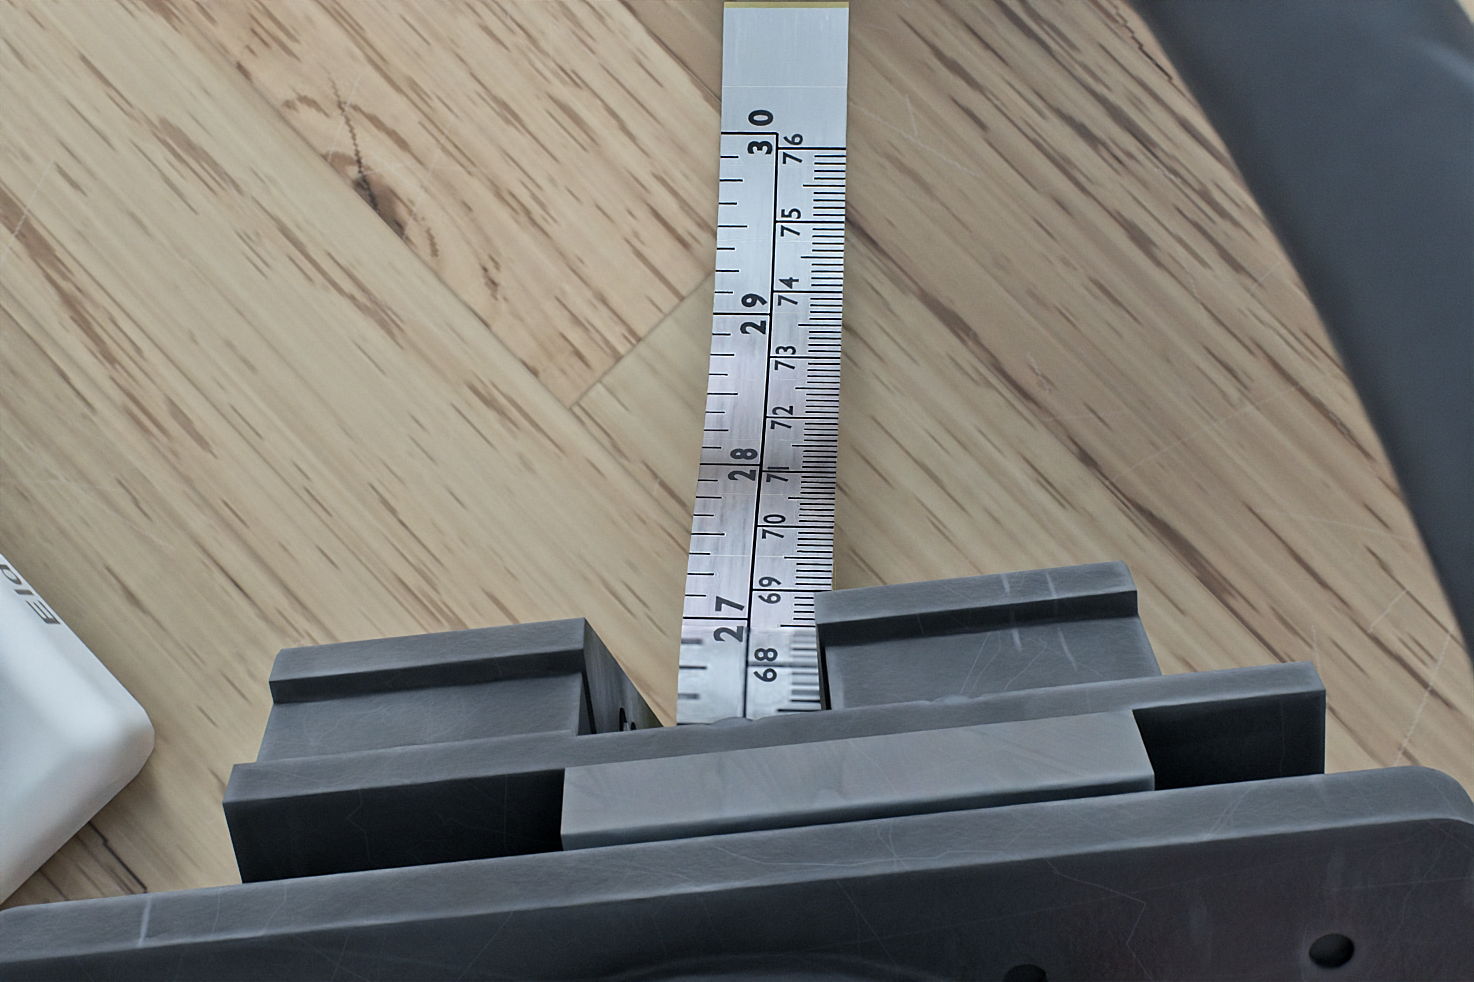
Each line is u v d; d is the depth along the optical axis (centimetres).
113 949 14.4
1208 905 14.3
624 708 20.8
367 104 29.0
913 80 28.4
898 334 28.2
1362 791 14.4
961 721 15.7
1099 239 28.1
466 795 15.8
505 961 14.4
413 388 28.7
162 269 29.0
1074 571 17.7
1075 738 15.3
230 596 28.7
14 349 29.1
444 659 17.5
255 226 29.0
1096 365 28.0
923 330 28.2
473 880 14.6
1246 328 27.9
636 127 28.7
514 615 28.4
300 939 14.3
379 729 17.1
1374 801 14.3
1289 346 27.8
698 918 14.3
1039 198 28.2
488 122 28.8
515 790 15.8
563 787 15.8
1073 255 28.1
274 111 29.1
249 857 16.0
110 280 29.1
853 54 28.5
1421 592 27.5
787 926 14.4
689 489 28.3
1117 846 14.2
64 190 29.2
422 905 14.4
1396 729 27.4
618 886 14.4
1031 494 27.9
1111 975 14.6
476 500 28.5
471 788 15.8
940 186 28.3
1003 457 28.0
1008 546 27.9
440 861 16.0
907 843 14.4
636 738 15.9
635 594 28.3
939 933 14.4
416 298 28.7
